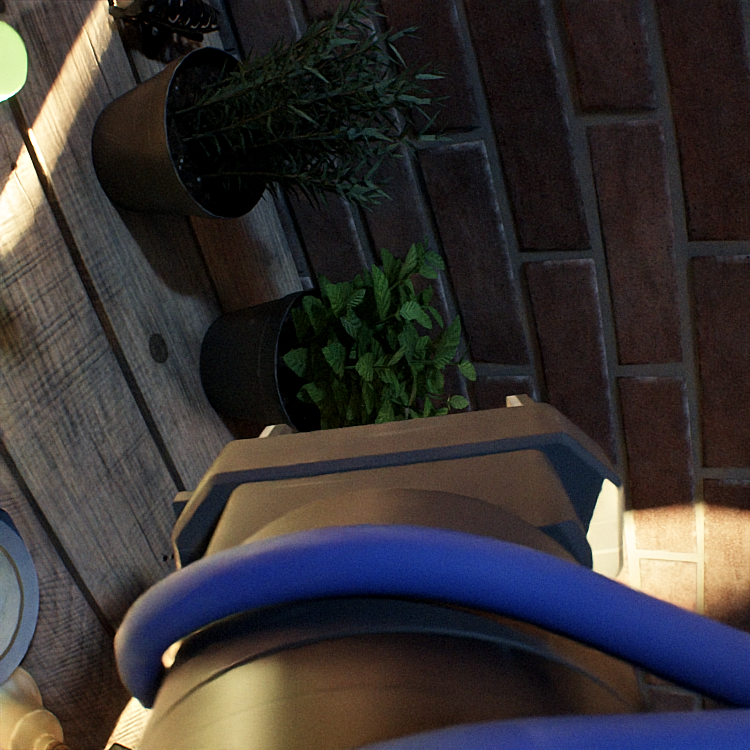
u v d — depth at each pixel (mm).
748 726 63
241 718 85
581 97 582
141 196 549
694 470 722
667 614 89
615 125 584
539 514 157
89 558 559
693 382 674
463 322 750
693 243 607
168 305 632
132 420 599
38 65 508
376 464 192
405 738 60
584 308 682
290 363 591
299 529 127
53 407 532
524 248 679
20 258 505
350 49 488
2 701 454
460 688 84
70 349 545
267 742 79
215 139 507
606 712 89
